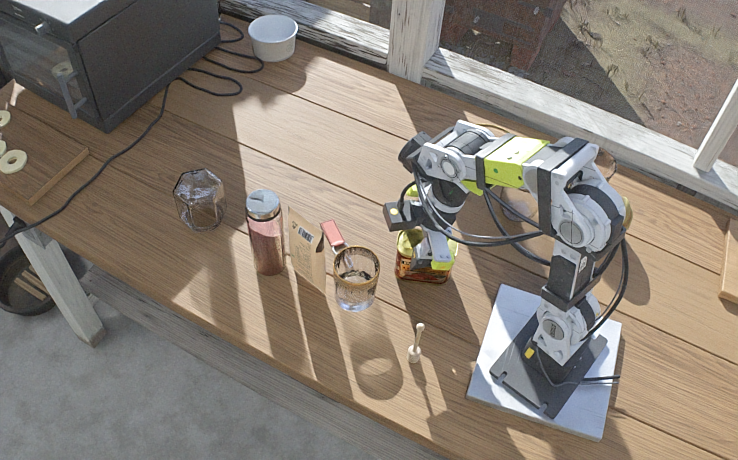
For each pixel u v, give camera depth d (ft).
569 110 4.519
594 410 3.190
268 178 4.128
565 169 2.441
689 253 3.931
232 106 4.536
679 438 3.161
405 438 5.239
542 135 4.519
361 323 3.513
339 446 5.881
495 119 4.593
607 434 3.167
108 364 6.234
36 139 4.167
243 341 3.406
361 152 4.313
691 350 3.491
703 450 3.127
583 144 2.543
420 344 3.452
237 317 3.493
